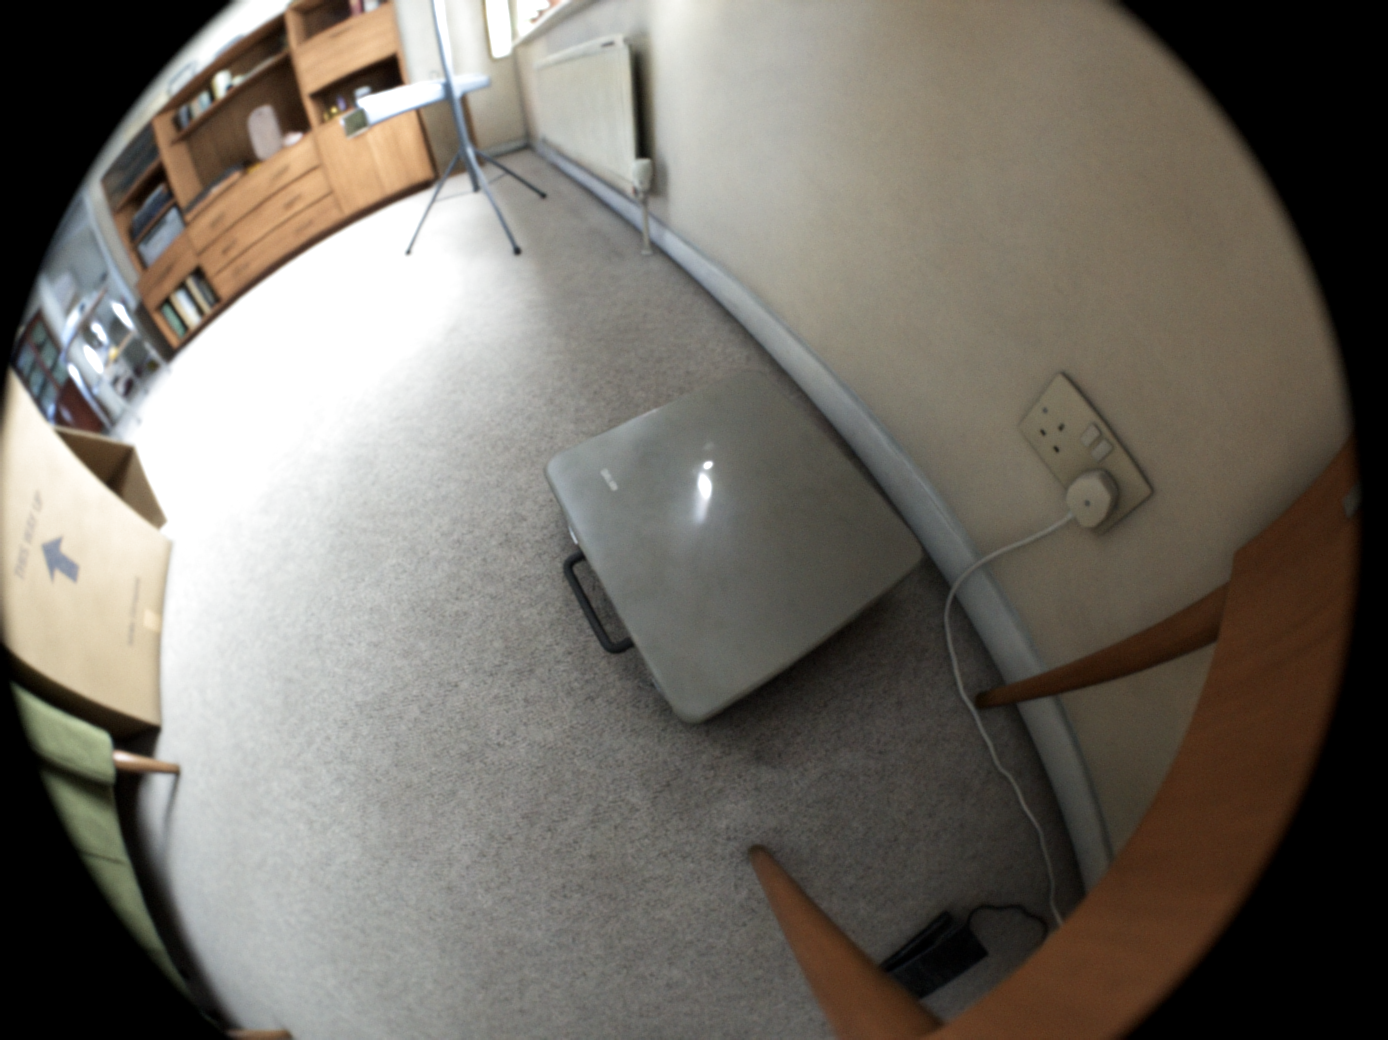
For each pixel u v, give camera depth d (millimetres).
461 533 583
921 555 421
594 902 349
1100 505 250
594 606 530
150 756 293
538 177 1482
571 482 471
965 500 464
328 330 932
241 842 290
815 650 497
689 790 421
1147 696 226
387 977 237
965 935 246
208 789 320
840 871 360
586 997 273
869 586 406
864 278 465
